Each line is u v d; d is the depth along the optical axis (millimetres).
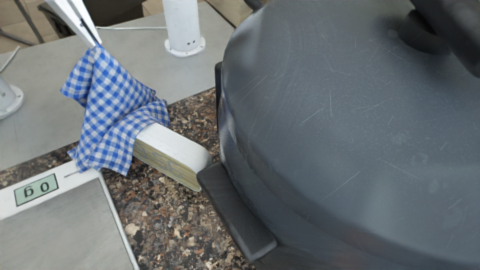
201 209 391
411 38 186
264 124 170
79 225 353
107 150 391
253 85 182
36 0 2502
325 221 156
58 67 791
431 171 135
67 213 362
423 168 136
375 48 188
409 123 150
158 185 412
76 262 326
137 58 822
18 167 424
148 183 413
